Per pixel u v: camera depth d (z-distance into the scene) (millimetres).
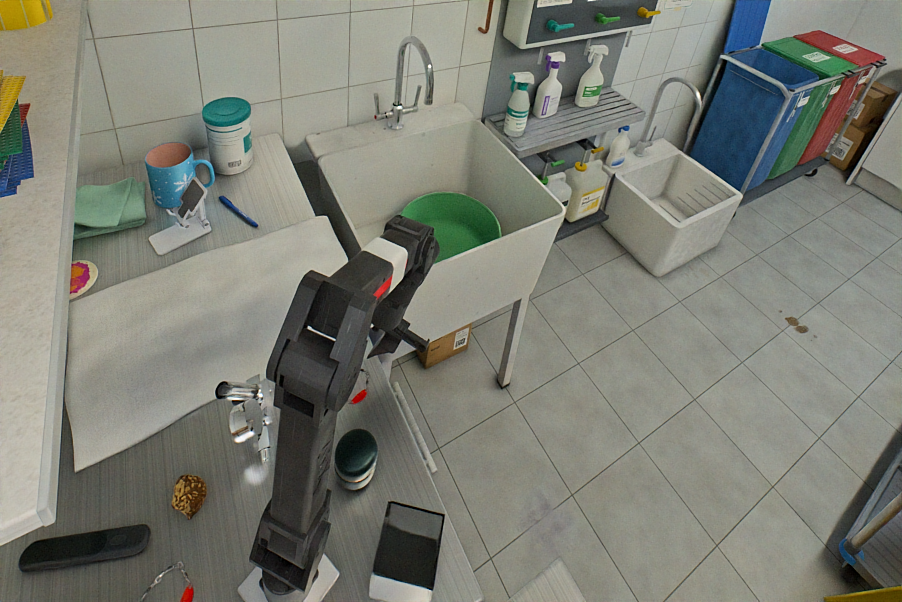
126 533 688
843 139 3262
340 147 1535
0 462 338
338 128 1631
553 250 2403
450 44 1713
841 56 2704
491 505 1511
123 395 841
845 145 3258
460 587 692
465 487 1542
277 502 600
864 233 2784
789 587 1432
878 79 3448
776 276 2434
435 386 1791
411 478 793
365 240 1627
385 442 832
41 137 613
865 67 2682
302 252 1133
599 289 2240
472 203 1680
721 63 2584
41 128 627
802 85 2394
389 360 1319
